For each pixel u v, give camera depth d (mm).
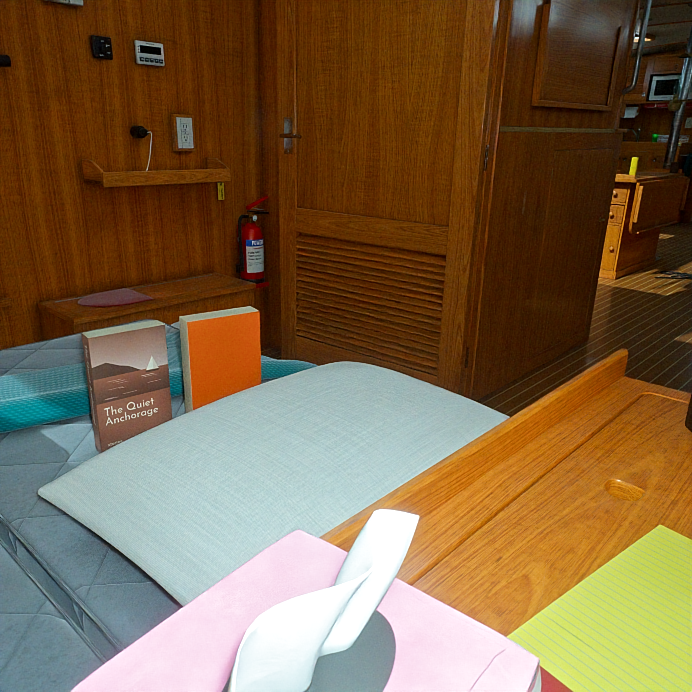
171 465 643
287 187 2558
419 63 2064
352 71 2236
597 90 2586
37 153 2100
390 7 2082
